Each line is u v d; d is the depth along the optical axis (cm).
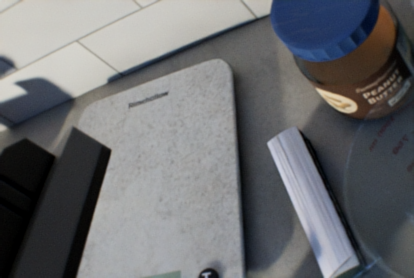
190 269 52.7
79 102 69.3
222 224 52.8
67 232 7.8
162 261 54.3
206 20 60.8
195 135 57.5
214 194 54.3
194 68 60.5
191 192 55.5
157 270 54.2
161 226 55.7
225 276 50.9
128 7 58.2
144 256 55.4
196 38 63.0
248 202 54.5
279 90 57.1
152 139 59.8
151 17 59.7
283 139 51.1
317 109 54.5
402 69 46.8
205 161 56.0
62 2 56.6
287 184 49.6
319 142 53.3
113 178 60.4
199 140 57.1
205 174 55.5
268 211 53.3
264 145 55.8
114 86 67.5
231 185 53.8
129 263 55.9
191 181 55.9
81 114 65.8
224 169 54.7
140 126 61.1
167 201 56.4
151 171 58.5
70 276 7.2
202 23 61.1
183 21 60.6
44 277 7.0
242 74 59.8
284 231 51.9
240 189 53.6
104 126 63.5
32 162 9.0
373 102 47.8
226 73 58.4
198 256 52.8
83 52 63.2
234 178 53.9
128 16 59.2
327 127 53.4
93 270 57.6
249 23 61.6
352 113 49.8
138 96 62.7
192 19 60.5
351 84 45.5
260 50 59.8
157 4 58.2
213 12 59.9
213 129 56.8
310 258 49.9
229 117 56.4
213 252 52.3
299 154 50.0
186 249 53.6
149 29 61.2
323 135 53.3
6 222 7.8
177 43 63.4
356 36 42.2
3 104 69.6
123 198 58.9
